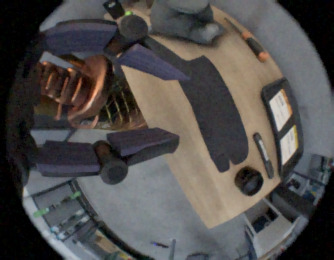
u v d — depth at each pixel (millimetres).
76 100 306
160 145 60
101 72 353
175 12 107
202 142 188
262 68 165
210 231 1025
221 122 178
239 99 178
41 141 706
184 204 1081
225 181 181
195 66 185
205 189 186
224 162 179
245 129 176
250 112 174
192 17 118
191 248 1053
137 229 1173
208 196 185
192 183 190
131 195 1167
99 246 782
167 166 1106
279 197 641
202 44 186
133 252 1225
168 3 75
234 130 176
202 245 1029
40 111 207
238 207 174
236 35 171
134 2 205
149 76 200
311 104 78
